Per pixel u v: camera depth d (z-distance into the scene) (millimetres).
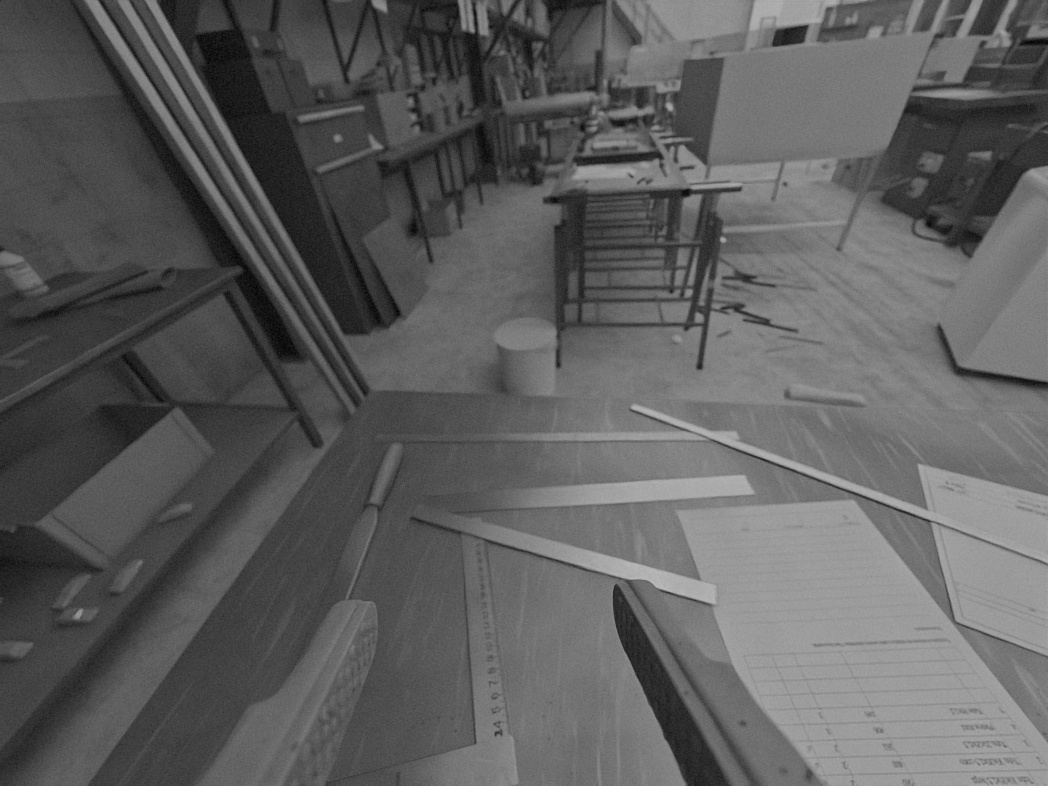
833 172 4751
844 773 302
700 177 5525
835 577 412
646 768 315
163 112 1260
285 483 1810
